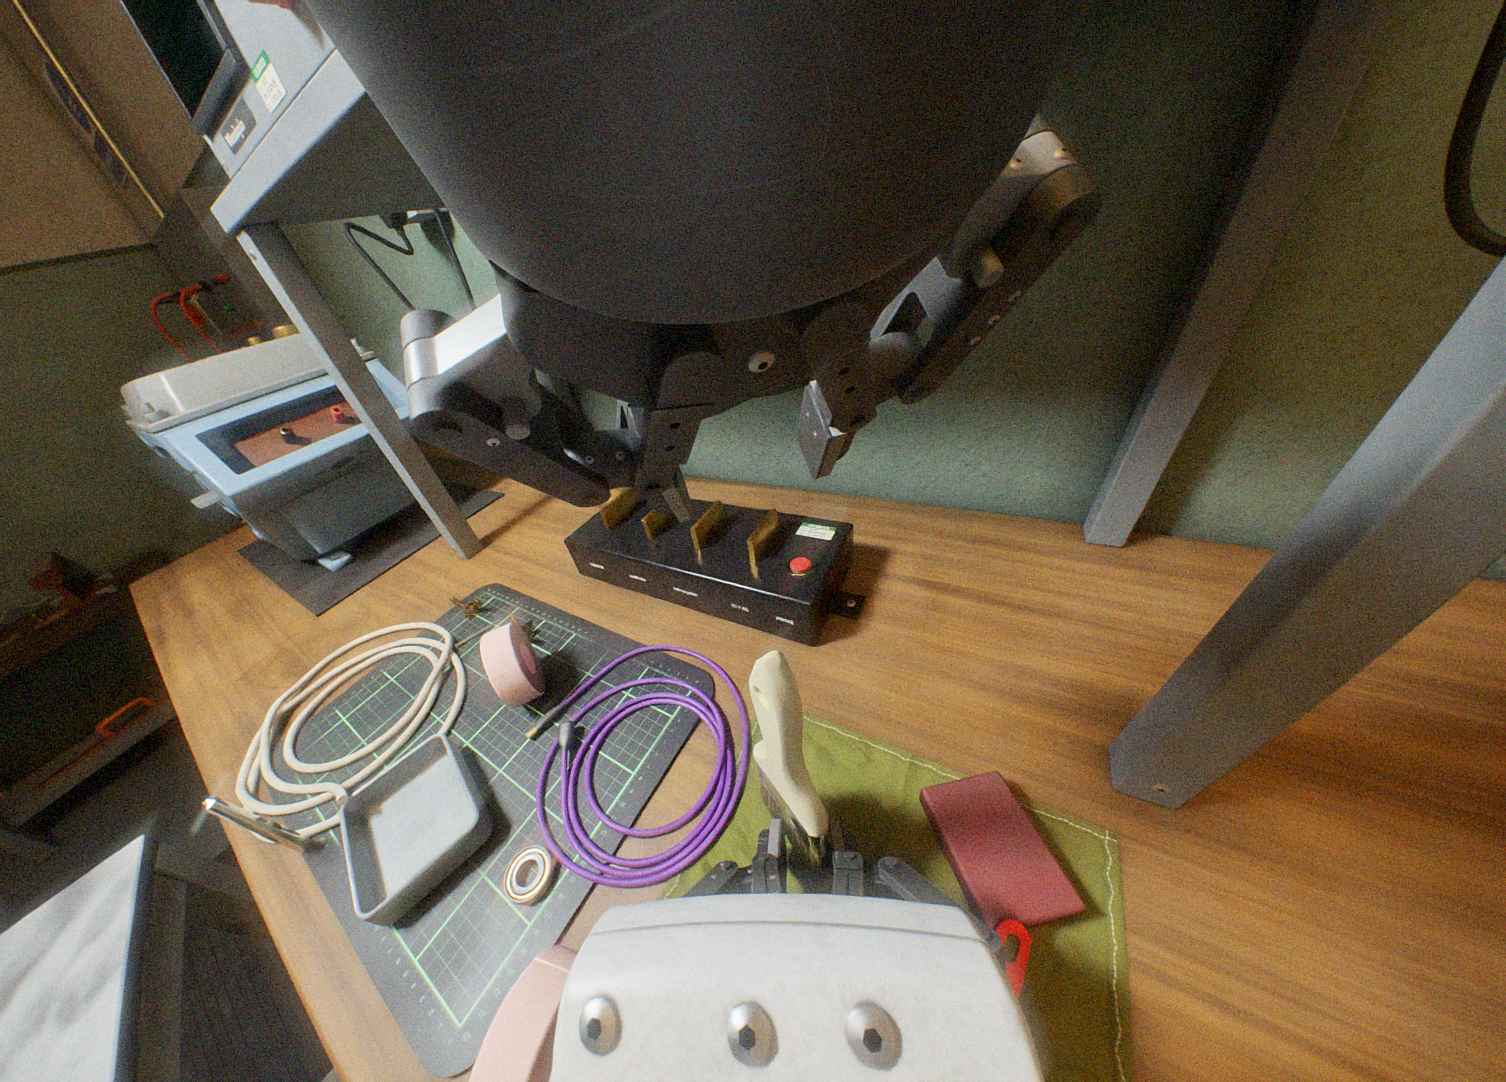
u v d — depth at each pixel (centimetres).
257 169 27.1
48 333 110.1
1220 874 20.2
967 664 32.1
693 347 6.8
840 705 31.3
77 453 119.1
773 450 55.9
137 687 138.6
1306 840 20.4
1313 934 17.9
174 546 140.8
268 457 51.3
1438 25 18.5
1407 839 19.5
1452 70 19.1
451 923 24.2
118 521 128.7
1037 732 27.3
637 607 44.0
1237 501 34.9
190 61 25.4
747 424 55.4
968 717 28.9
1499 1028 14.6
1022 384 37.7
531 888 24.4
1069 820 23.2
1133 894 20.3
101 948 29.3
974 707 29.4
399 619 49.9
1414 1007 15.6
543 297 6.0
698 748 30.7
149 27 25.3
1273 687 16.1
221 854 102.8
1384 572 12.3
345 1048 20.6
